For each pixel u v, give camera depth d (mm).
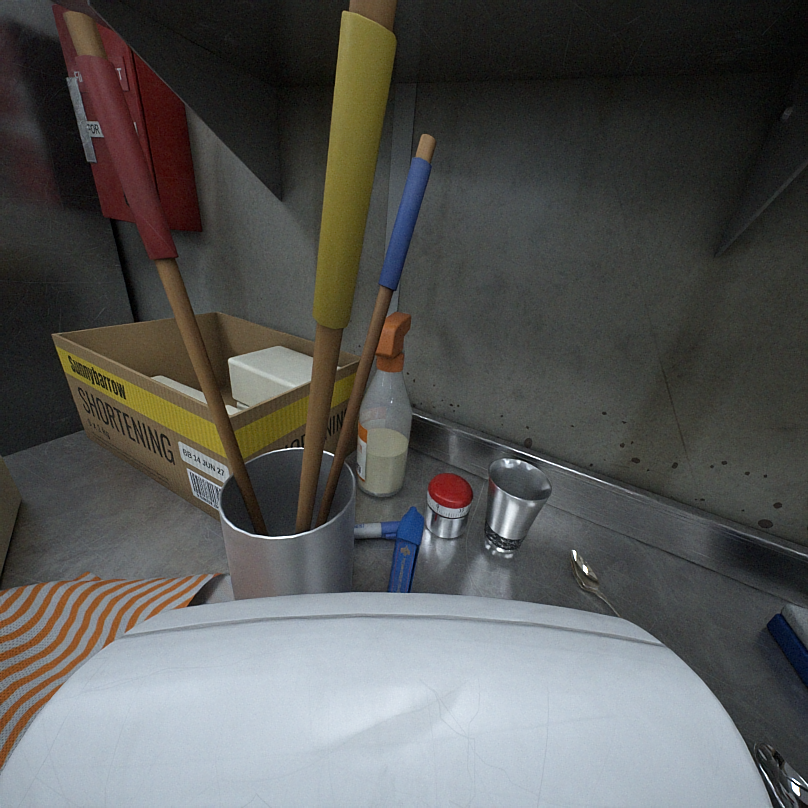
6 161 618
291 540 222
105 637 275
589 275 418
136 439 437
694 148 342
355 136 100
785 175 263
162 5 341
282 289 649
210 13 343
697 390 408
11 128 613
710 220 354
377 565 388
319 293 130
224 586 335
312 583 248
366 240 537
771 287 350
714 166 340
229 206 640
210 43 406
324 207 114
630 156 365
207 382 228
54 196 683
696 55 295
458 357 533
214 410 235
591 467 497
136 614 289
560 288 437
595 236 403
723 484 428
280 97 522
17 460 458
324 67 424
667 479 456
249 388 499
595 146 376
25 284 680
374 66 91
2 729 227
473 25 300
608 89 356
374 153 105
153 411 392
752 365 378
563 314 446
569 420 488
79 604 290
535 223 426
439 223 478
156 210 188
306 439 179
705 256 365
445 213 470
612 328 426
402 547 289
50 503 404
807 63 282
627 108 354
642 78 342
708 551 441
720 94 322
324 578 255
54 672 257
